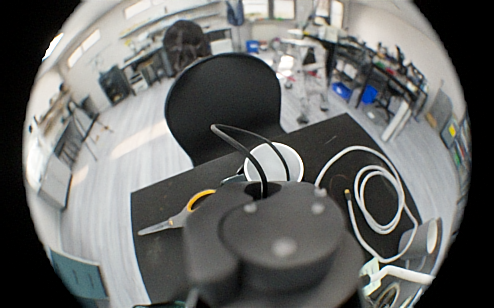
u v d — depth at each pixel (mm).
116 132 1670
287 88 1800
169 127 464
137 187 1079
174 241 203
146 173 1167
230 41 2360
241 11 2057
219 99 523
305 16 2693
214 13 2160
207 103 511
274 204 59
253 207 54
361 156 275
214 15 2206
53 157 657
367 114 1421
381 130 1280
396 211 178
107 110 2391
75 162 1421
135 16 1309
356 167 260
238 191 79
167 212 236
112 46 1522
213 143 612
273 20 2705
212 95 503
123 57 1942
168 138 1417
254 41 2836
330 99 1653
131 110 2002
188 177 281
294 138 321
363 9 1753
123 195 1026
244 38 2977
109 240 727
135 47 1858
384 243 148
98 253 597
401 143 1129
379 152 275
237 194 74
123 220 874
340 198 227
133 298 423
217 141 617
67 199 885
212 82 476
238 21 2272
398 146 1109
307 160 284
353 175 251
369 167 248
